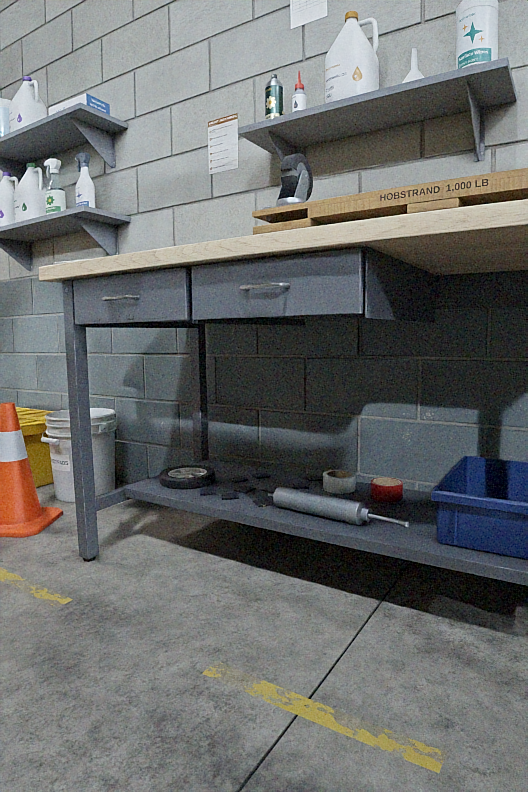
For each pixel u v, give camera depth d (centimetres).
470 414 150.6
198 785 74.4
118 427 235.0
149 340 218.0
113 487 220.9
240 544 165.2
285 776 75.9
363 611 123.4
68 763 78.2
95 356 238.2
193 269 116.2
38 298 257.4
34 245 254.5
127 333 224.9
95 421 207.5
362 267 95.6
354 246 95.8
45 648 109.1
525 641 109.0
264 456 192.5
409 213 88.9
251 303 108.7
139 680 98.8
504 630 113.5
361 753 80.1
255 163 180.3
